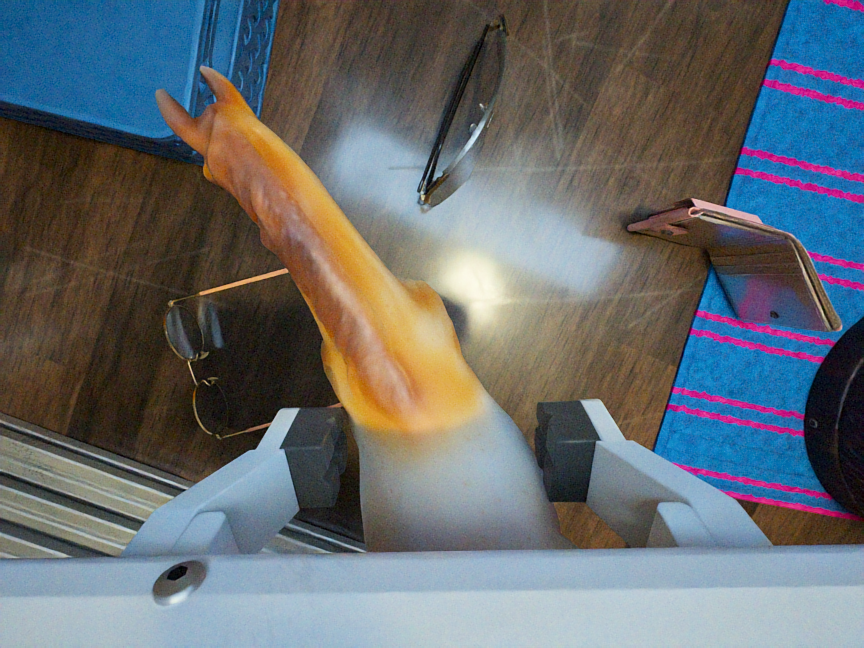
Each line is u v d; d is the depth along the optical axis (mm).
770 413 402
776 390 399
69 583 52
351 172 358
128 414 381
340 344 90
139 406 380
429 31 344
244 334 375
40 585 52
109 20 328
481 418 100
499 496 88
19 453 351
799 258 288
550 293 380
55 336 368
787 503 417
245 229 361
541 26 347
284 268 368
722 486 411
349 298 87
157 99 95
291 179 87
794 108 361
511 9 345
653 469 76
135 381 377
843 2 350
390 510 94
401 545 89
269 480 84
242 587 50
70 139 345
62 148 346
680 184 371
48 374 373
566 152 363
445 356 100
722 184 372
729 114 364
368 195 361
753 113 361
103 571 54
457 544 83
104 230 357
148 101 338
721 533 62
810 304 297
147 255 361
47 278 361
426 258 371
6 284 360
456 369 102
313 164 356
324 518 403
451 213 366
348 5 339
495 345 385
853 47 356
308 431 92
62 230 355
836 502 419
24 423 374
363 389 91
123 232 358
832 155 369
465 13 344
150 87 336
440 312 113
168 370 376
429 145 357
